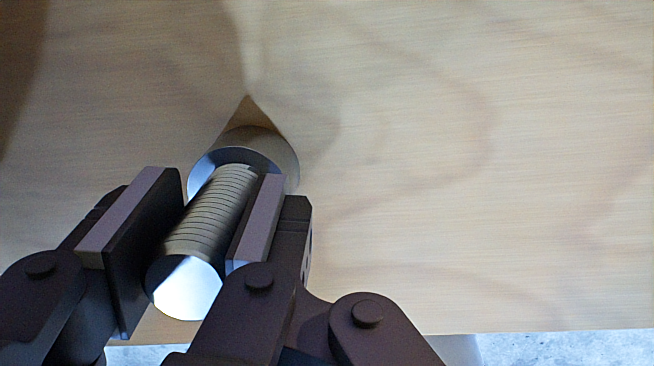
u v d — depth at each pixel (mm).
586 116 149
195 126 159
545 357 1295
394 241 170
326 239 172
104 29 149
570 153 154
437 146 156
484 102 149
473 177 159
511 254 169
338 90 151
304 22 144
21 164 170
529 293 174
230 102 155
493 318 180
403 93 150
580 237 164
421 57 145
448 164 158
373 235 170
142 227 106
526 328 180
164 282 104
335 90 151
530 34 141
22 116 163
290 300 81
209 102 156
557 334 1264
